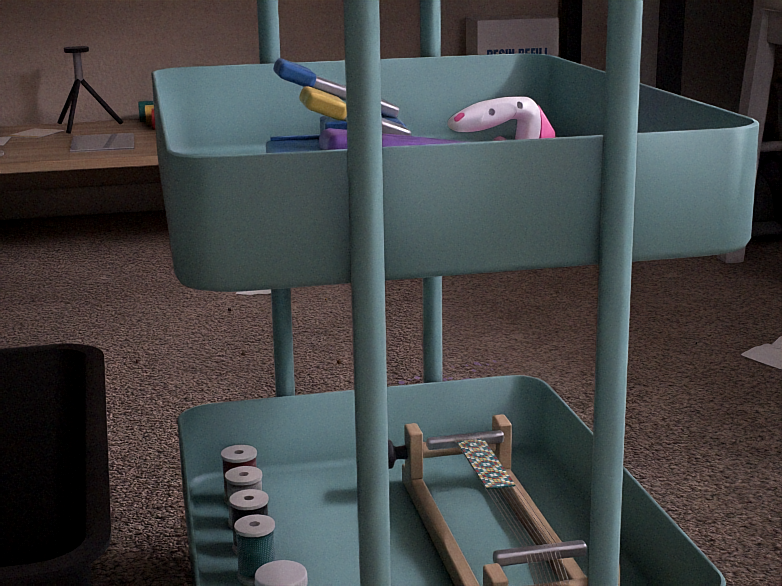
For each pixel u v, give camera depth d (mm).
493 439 1047
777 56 2771
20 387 1064
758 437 1433
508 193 666
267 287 654
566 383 1607
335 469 1130
